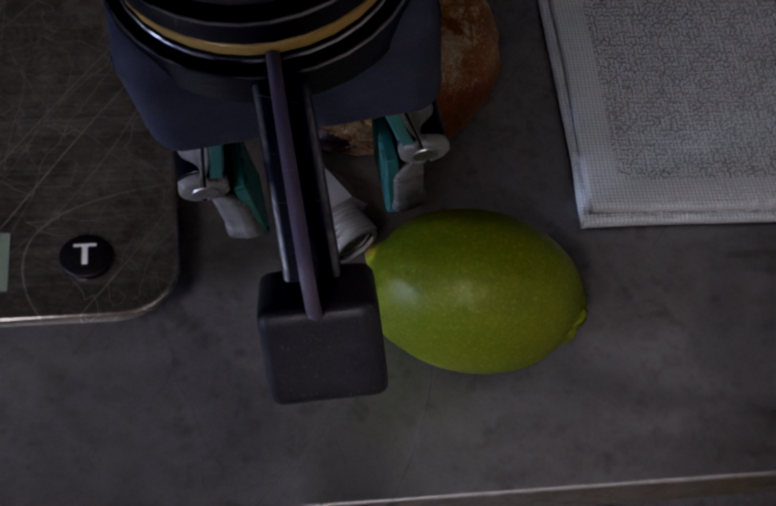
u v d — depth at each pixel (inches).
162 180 16.89
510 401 16.37
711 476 16.06
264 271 17.09
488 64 17.46
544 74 19.24
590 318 17.10
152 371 16.20
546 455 16.02
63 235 16.34
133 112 17.43
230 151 14.45
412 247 14.87
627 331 17.04
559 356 16.77
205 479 15.51
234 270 17.06
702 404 16.57
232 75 10.02
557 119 18.81
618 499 16.53
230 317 16.69
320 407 16.12
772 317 17.33
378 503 15.56
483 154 18.38
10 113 17.26
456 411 16.24
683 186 17.85
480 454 15.96
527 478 15.84
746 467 16.15
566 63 18.84
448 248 14.73
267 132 10.04
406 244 14.97
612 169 17.92
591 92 18.60
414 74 11.15
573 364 16.72
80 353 16.25
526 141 18.56
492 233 14.88
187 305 16.73
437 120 14.15
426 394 16.33
